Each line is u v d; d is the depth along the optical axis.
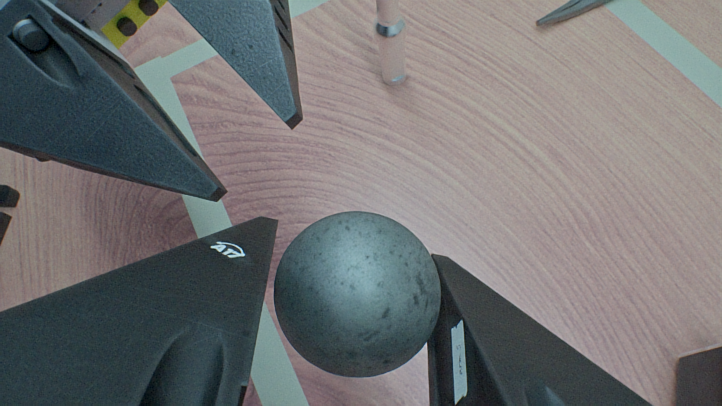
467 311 0.089
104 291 0.065
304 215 0.352
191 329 0.063
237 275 0.078
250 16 0.114
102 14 0.151
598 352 0.290
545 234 0.325
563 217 0.328
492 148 0.357
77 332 0.056
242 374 0.058
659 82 0.365
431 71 0.394
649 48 0.379
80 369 0.051
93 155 0.113
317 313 0.080
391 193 0.351
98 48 0.129
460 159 0.356
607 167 0.340
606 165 0.341
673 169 0.334
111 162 0.114
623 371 0.284
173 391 0.056
